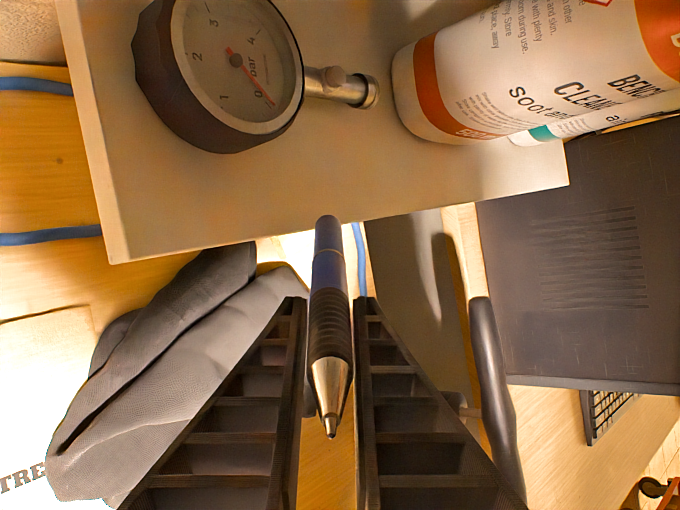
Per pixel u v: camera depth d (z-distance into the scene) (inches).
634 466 42.63
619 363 25.05
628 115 12.52
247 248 17.74
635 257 23.98
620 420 41.46
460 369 29.76
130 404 14.02
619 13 7.98
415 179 11.35
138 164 7.11
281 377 4.14
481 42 9.52
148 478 3.26
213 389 15.68
